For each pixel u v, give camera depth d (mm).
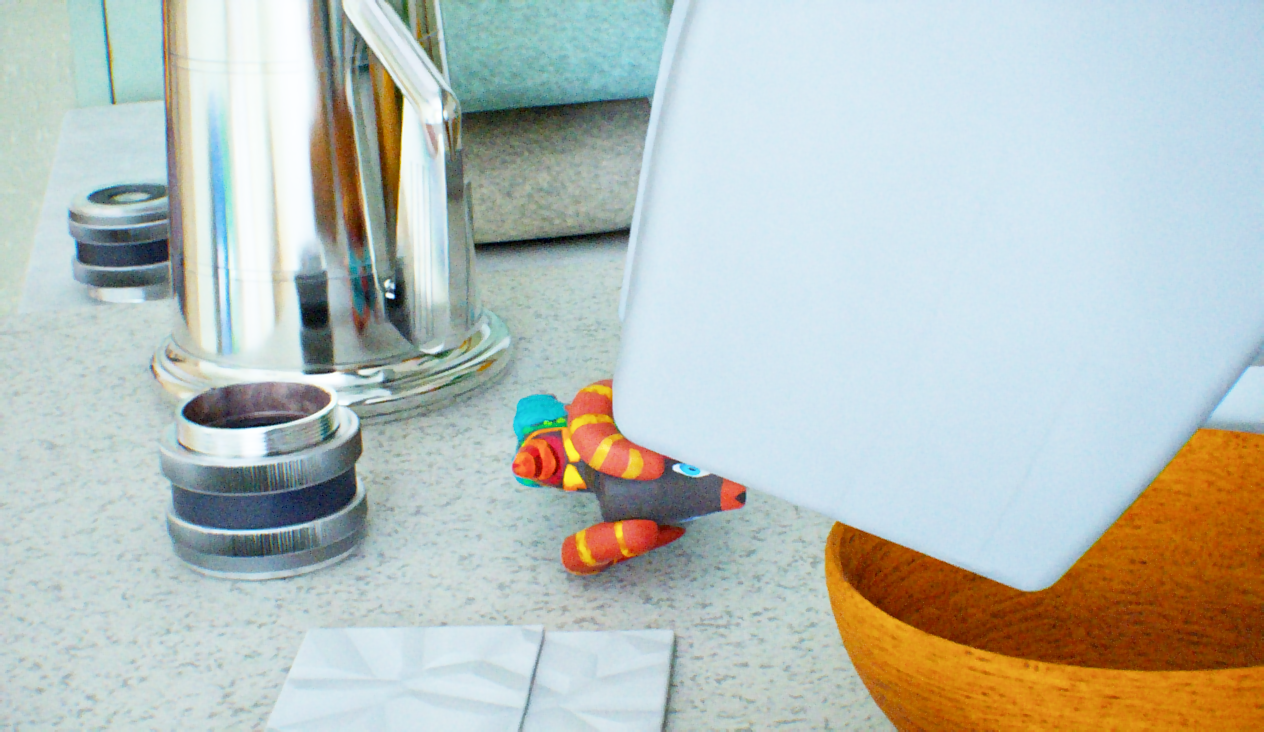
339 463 652
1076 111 329
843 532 518
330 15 732
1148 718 451
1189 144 330
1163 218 332
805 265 335
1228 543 553
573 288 865
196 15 739
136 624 630
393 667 590
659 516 623
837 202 332
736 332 340
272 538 647
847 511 353
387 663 592
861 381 341
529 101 1034
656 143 345
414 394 755
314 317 750
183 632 625
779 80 328
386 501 697
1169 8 326
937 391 341
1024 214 332
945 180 330
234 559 649
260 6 730
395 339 758
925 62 327
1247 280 333
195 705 587
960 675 464
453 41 1026
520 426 660
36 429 764
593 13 1040
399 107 747
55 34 1995
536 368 792
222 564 651
